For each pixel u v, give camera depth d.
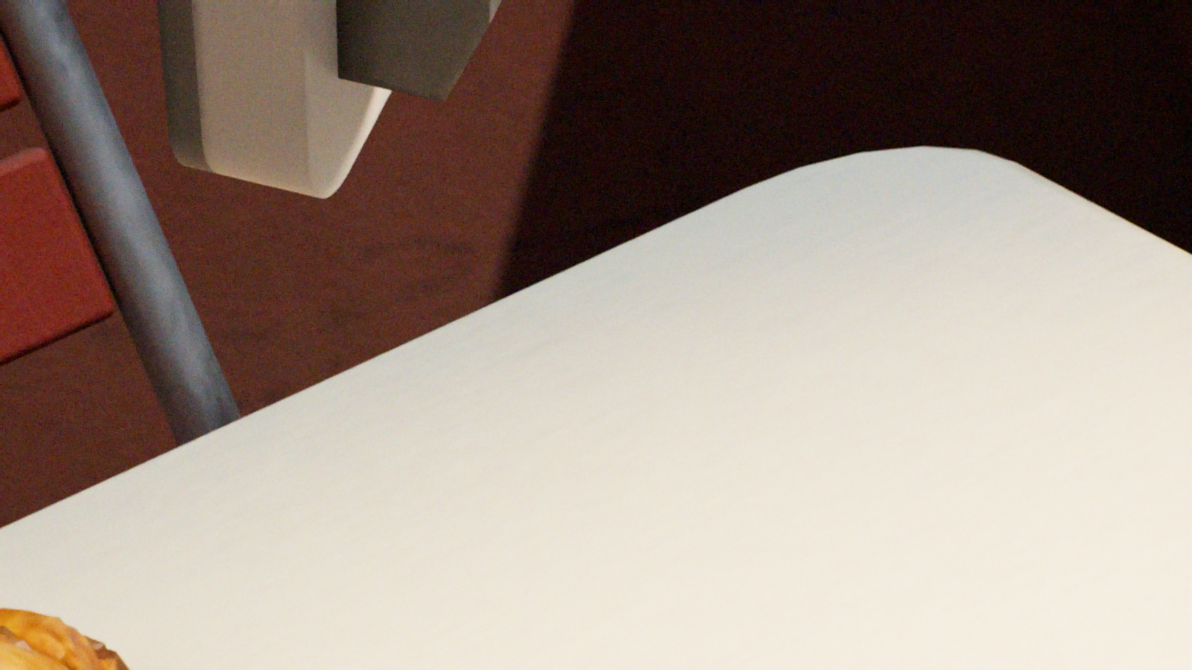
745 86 1.649
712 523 0.455
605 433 0.490
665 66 1.628
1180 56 1.730
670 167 1.649
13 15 0.903
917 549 0.432
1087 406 0.454
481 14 0.127
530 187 1.623
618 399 0.500
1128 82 1.737
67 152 0.914
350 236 1.595
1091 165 1.747
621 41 1.614
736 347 0.504
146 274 0.925
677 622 0.433
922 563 0.428
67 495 1.586
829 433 0.469
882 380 0.479
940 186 0.537
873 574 0.429
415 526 0.481
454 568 0.466
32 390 1.560
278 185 0.134
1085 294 0.485
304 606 0.469
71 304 0.922
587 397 0.504
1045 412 0.456
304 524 0.493
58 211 0.917
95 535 0.511
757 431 0.476
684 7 1.620
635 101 1.628
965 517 0.436
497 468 0.491
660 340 0.515
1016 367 0.470
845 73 1.669
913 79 1.686
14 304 0.916
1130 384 0.456
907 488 0.448
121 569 0.497
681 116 1.641
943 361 0.479
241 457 0.521
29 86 0.911
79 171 0.916
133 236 0.922
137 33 1.516
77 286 0.922
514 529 0.471
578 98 1.616
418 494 0.491
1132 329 0.470
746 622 0.428
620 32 1.612
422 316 1.626
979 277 0.501
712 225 0.550
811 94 1.666
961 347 0.481
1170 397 0.449
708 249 0.541
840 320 0.502
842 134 1.681
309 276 1.594
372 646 0.452
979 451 0.451
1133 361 0.462
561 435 0.494
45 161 0.914
